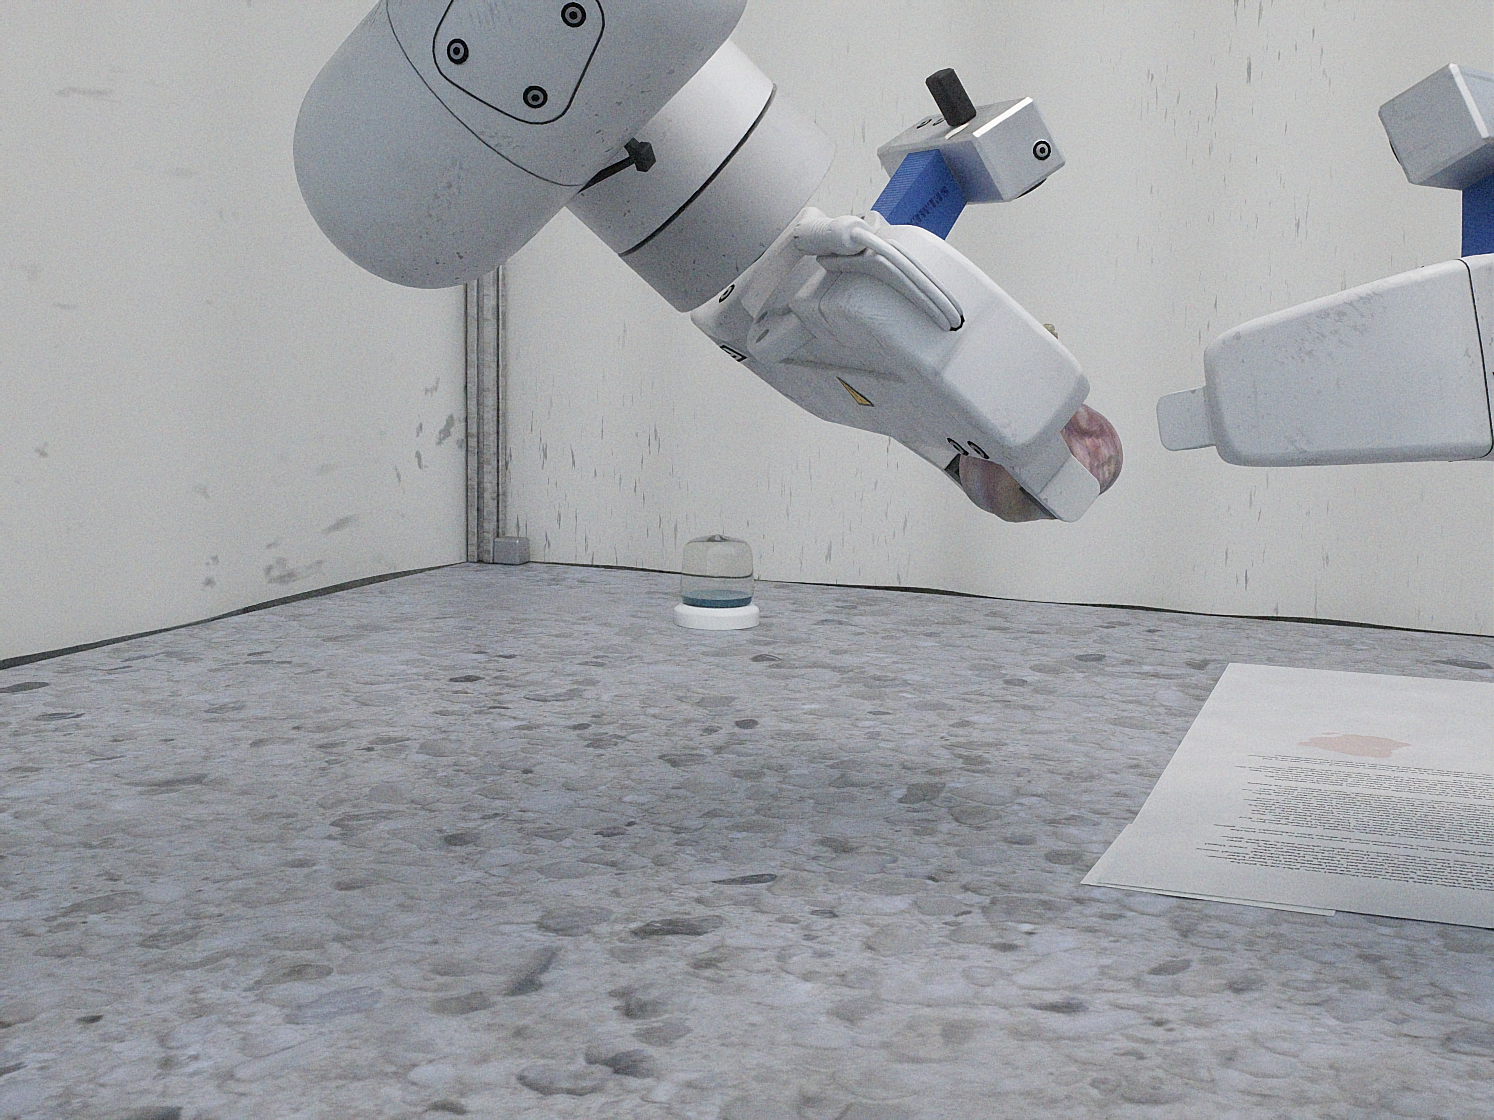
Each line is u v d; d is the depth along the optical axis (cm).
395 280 54.7
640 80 51.2
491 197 52.8
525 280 134.4
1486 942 58.4
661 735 83.7
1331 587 117.7
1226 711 90.5
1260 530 118.0
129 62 102.0
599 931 57.9
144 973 53.7
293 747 80.3
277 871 63.3
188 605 109.2
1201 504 118.7
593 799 73.0
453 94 51.0
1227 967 55.8
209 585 111.0
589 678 95.8
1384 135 113.1
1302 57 113.8
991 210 121.8
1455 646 109.4
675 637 107.6
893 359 57.2
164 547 107.1
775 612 116.7
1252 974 55.3
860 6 123.3
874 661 101.6
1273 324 51.0
